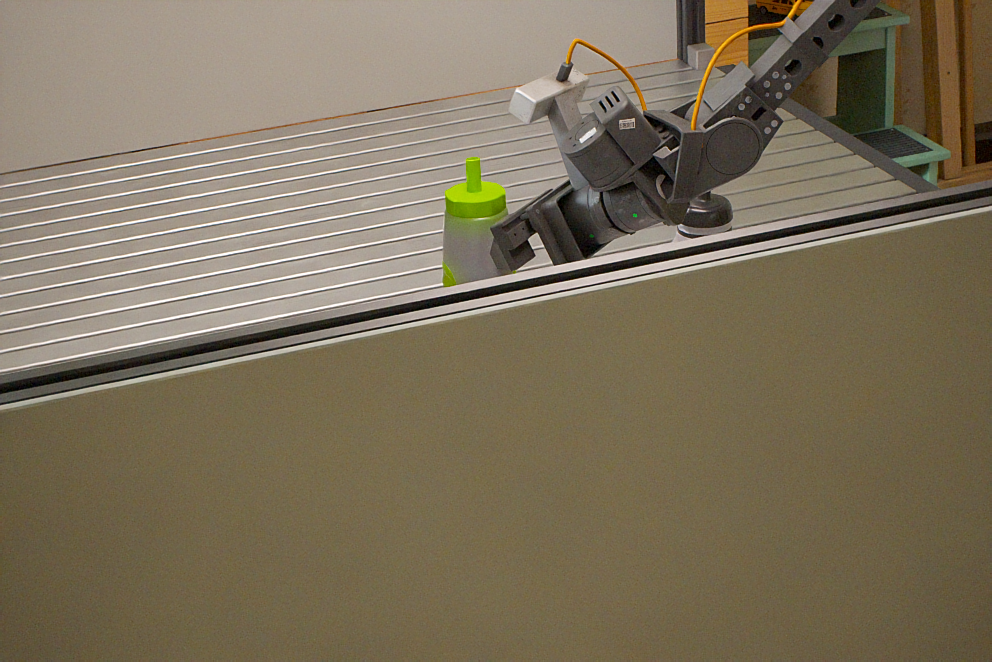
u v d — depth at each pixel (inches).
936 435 44.91
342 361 39.63
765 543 44.37
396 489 40.95
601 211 83.12
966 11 194.80
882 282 43.12
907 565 45.86
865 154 111.74
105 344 95.65
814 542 44.80
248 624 40.87
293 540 40.57
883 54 184.35
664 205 82.34
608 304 41.13
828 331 43.08
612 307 41.19
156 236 106.21
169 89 116.28
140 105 116.04
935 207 43.70
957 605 46.72
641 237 103.33
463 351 40.42
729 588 44.46
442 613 42.27
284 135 117.84
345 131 117.95
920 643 46.73
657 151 81.30
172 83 116.22
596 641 43.77
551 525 42.43
